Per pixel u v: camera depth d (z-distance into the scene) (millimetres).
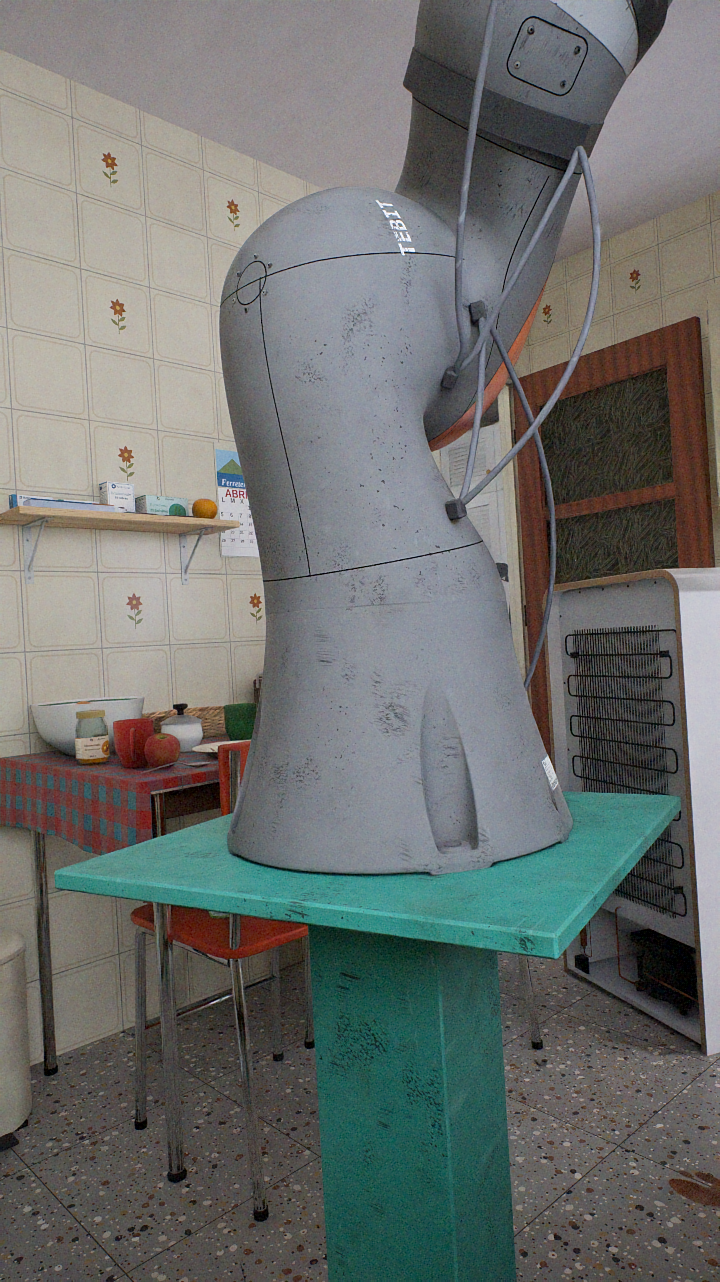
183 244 2404
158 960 1537
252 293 509
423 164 563
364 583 511
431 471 525
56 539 2110
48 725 1871
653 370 2980
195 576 2382
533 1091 1769
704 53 2231
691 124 2545
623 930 2405
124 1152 1636
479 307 540
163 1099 1823
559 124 489
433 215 547
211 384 2448
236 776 1444
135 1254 1355
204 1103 1797
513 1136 1615
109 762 1770
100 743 1741
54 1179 1564
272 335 501
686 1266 1262
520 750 527
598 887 436
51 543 2100
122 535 2233
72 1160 1620
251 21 2024
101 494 2171
